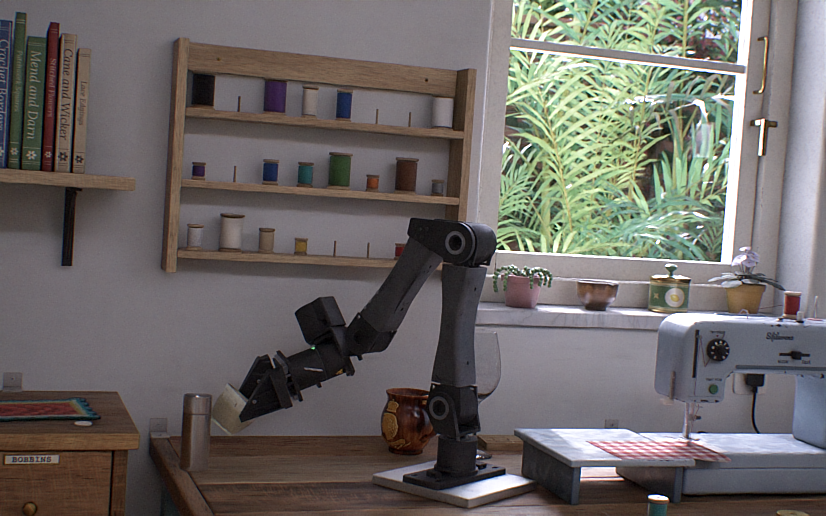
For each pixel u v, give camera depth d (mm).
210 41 2185
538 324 2421
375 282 2322
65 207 2097
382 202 2315
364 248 2309
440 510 1797
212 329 2224
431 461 2124
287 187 2175
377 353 2333
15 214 2096
